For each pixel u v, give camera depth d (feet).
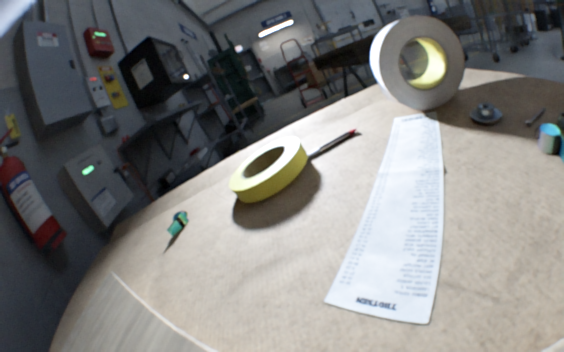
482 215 0.342
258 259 0.547
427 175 0.544
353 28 10.281
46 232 0.796
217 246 0.673
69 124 1.792
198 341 0.302
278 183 0.804
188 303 0.452
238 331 0.341
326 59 6.379
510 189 0.339
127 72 3.843
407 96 0.878
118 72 3.674
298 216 0.655
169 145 5.376
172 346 0.261
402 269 0.349
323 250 0.491
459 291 0.245
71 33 1.836
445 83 0.804
